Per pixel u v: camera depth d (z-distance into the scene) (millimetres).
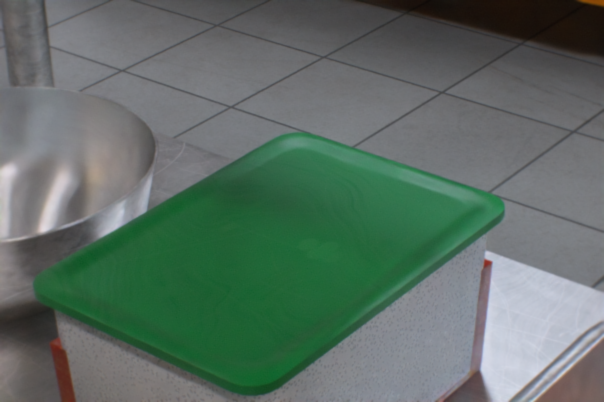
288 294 969
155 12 2347
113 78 2139
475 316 1092
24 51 1504
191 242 1027
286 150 1141
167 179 1397
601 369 1051
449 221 1044
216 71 2152
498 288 1224
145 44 2241
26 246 1099
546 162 1893
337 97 2069
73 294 970
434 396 1080
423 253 1005
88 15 2343
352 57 2184
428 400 1074
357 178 1101
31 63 1511
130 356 955
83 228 1119
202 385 920
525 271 1246
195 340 926
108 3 2384
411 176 1099
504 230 1751
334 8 2345
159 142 1462
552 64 2148
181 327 939
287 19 2311
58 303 967
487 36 2239
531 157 1906
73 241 1120
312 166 1118
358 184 1093
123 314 950
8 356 1157
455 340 1078
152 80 2130
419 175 1098
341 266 997
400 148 1935
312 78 2124
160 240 1031
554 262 1689
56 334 1181
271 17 2320
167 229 1043
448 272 1035
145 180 1163
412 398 1053
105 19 2327
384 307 963
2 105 1316
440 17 2305
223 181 1101
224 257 1010
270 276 988
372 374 996
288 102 2059
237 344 921
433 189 1084
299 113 2029
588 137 1950
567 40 2220
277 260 1005
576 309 1196
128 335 933
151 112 2041
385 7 2345
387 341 997
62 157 1321
